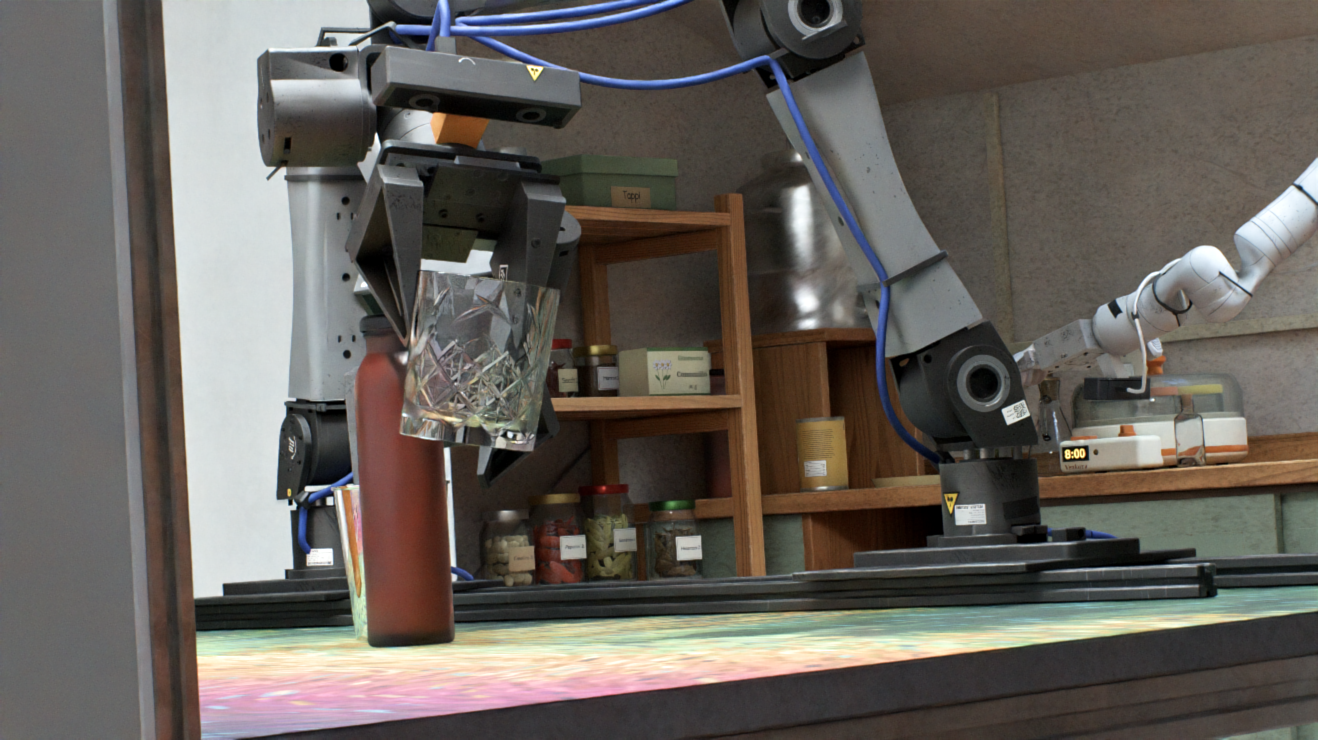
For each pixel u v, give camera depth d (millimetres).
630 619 2170
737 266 4751
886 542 4901
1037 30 4973
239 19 3563
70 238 1105
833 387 5179
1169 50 4955
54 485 1112
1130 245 5031
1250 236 4278
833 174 2073
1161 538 4369
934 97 5283
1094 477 4403
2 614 1133
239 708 1311
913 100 5311
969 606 2017
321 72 1970
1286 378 4847
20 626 1126
